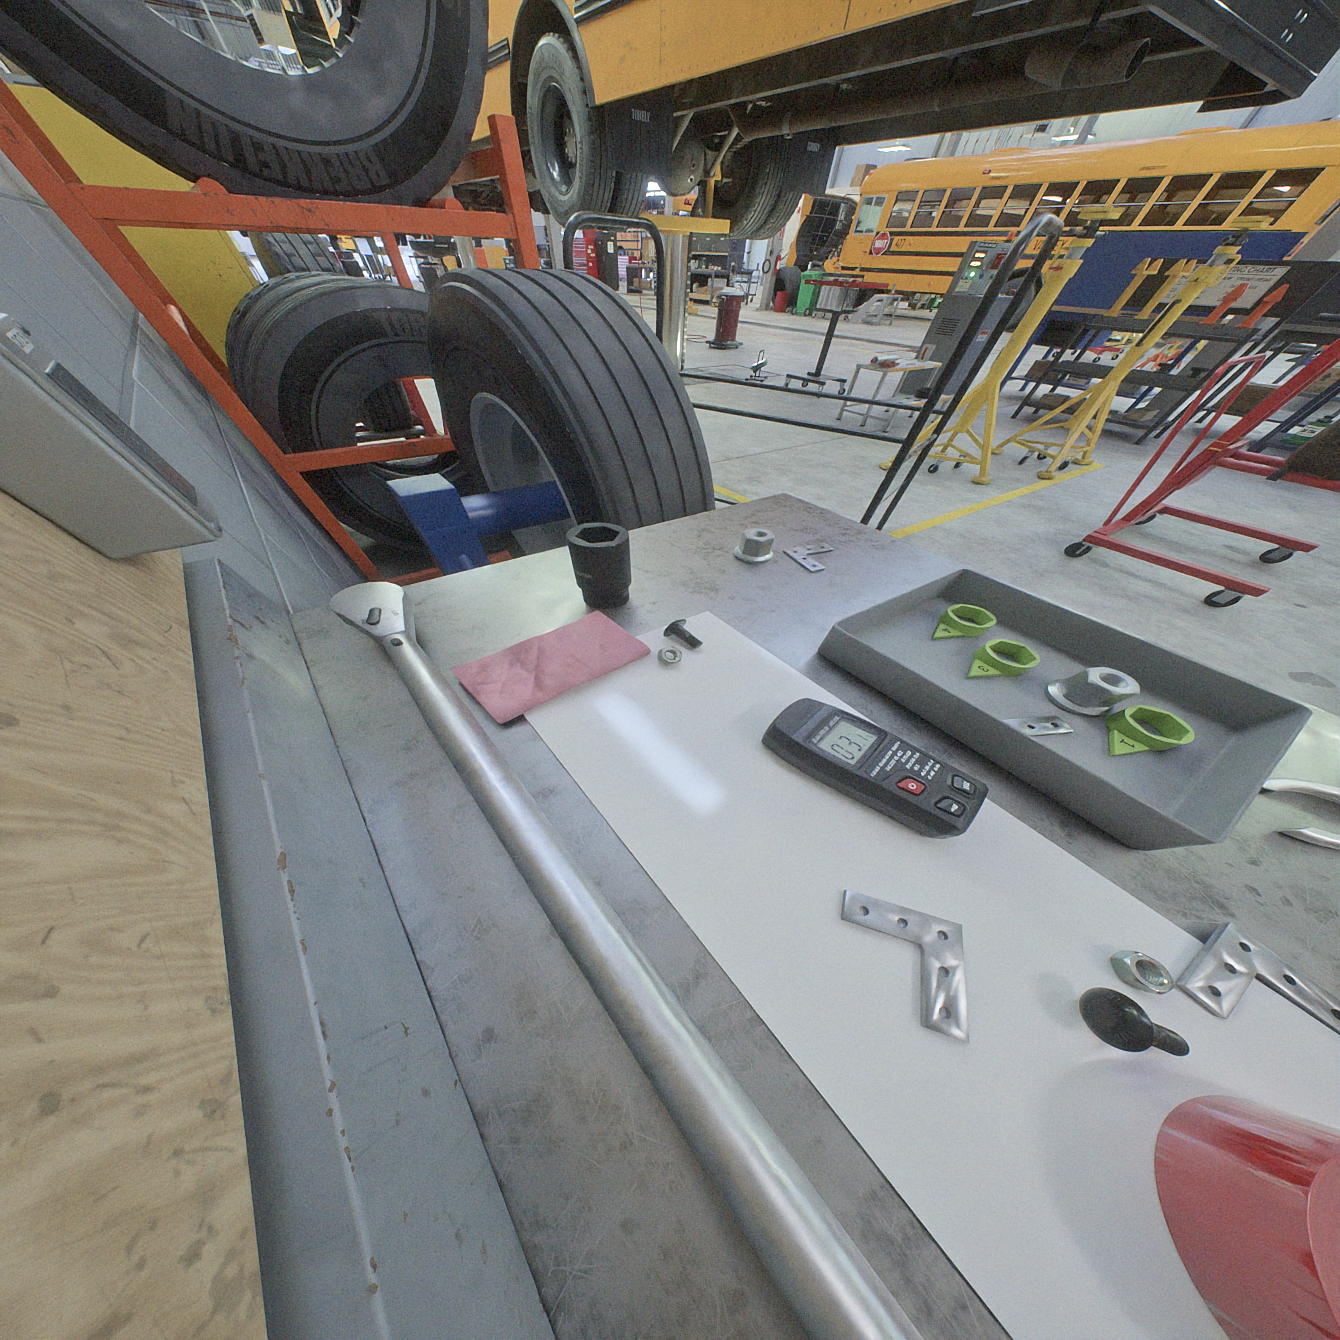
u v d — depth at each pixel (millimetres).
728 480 2794
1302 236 3040
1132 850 256
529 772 283
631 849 246
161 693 184
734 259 11895
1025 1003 199
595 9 2517
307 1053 130
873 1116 172
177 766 165
